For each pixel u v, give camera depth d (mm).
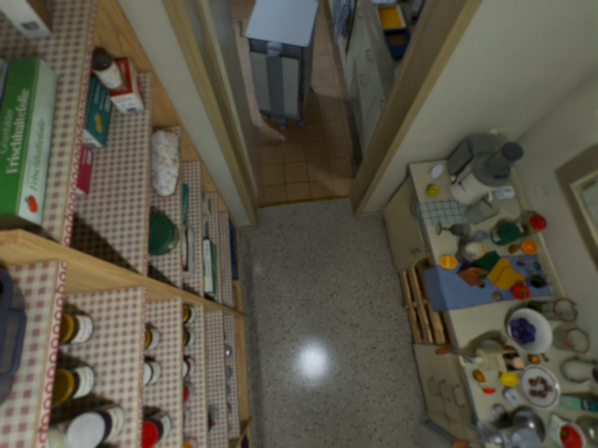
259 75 2279
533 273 1612
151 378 883
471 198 1657
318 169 2765
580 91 1356
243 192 1909
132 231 806
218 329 1570
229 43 1642
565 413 1411
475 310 1552
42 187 518
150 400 917
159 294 924
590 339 1438
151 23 865
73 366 699
